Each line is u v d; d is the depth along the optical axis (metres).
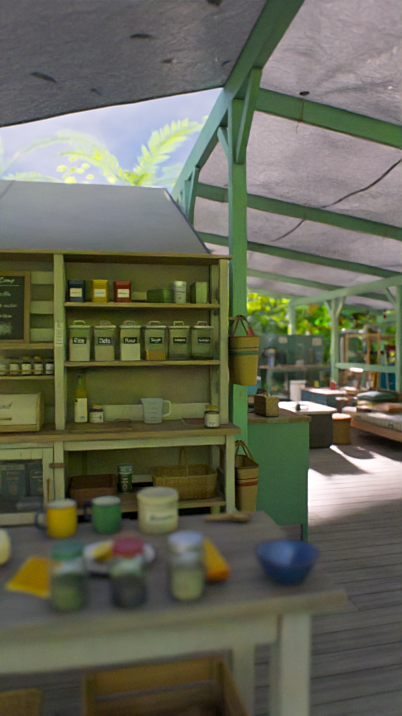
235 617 1.010
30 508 2.464
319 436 6.460
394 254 6.284
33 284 2.782
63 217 3.707
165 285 2.933
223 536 1.378
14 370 2.631
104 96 2.820
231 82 2.939
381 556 3.130
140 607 0.997
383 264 6.936
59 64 2.380
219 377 2.727
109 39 2.280
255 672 2.007
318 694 1.867
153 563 1.205
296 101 3.153
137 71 2.649
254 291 10.943
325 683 1.930
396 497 4.358
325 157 3.915
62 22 2.070
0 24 1.963
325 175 4.222
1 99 2.549
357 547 3.282
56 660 0.988
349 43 2.474
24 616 0.957
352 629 2.320
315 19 2.363
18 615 0.960
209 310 2.911
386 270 7.458
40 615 0.962
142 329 2.920
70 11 2.011
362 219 5.342
